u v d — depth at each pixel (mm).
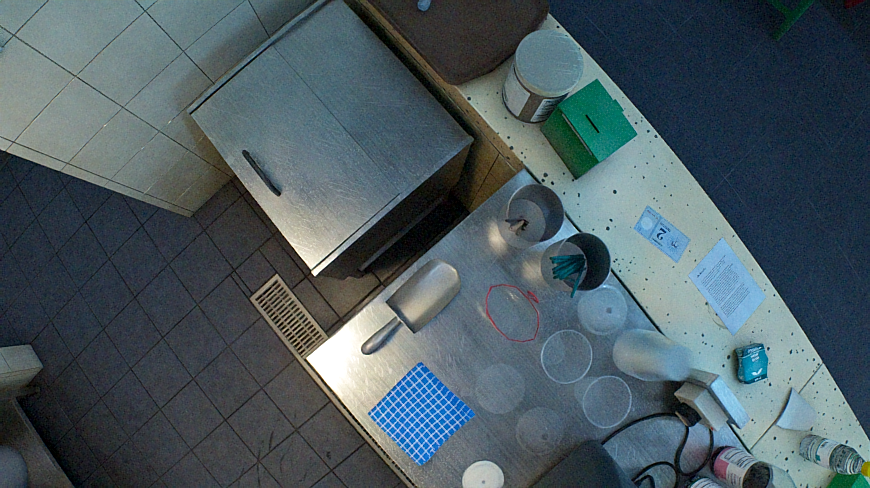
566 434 992
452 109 1184
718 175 1924
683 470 986
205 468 1821
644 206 1048
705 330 1029
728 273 1038
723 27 1977
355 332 1004
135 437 1825
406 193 1096
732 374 1022
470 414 989
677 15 1977
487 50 1047
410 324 996
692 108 1944
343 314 1871
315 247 1090
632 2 1978
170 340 1856
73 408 1829
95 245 1881
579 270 966
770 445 1010
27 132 911
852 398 1857
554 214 951
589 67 1071
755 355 991
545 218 1021
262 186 1099
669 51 1963
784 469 1006
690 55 1963
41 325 1853
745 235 1906
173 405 1837
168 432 1829
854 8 2004
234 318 1866
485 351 1003
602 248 908
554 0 1973
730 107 1948
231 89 1116
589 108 909
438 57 1044
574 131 909
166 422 1832
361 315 1007
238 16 1163
